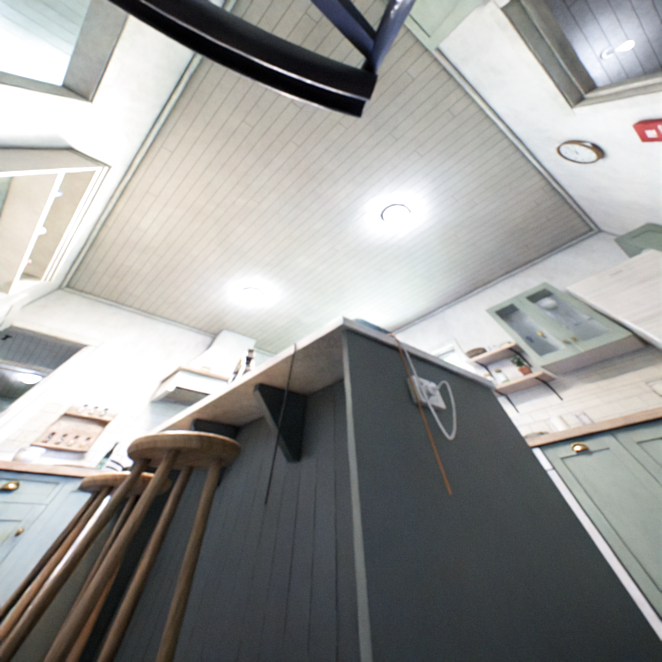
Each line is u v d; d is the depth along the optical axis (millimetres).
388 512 370
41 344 3619
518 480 610
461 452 572
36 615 403
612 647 402
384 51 277
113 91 1388
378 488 391
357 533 333
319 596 492
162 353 2969
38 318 2543
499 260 2841
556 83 1294
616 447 1253
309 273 2894
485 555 404
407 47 1669
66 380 2287
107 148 1704
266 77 358
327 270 2872
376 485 393
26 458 1604
